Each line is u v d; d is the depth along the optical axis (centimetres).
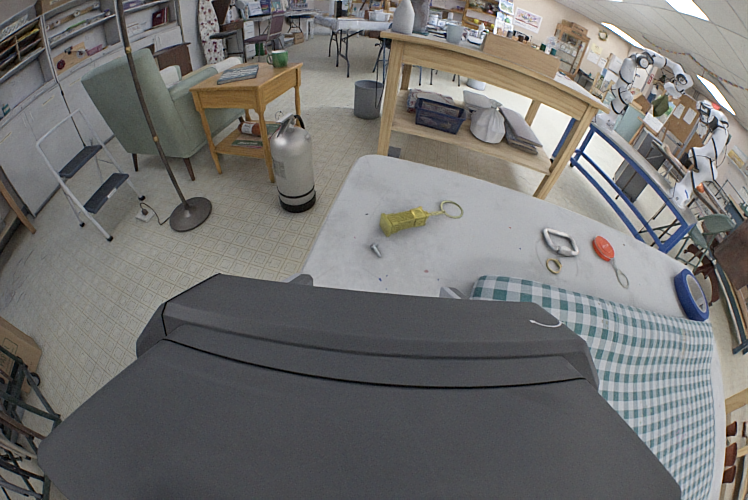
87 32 92.8
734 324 100.2
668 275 27.7
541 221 30.4
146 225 113.6
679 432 11.2
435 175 33.3
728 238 83.5
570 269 25.9
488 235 27.6
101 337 73.7
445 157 172.9
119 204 121.4
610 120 131.3
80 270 89.7
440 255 25.3
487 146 137.6
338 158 159.1
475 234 27.5
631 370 16.6
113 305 83.8
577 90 88.5
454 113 144.3
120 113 94.0
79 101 115.8
